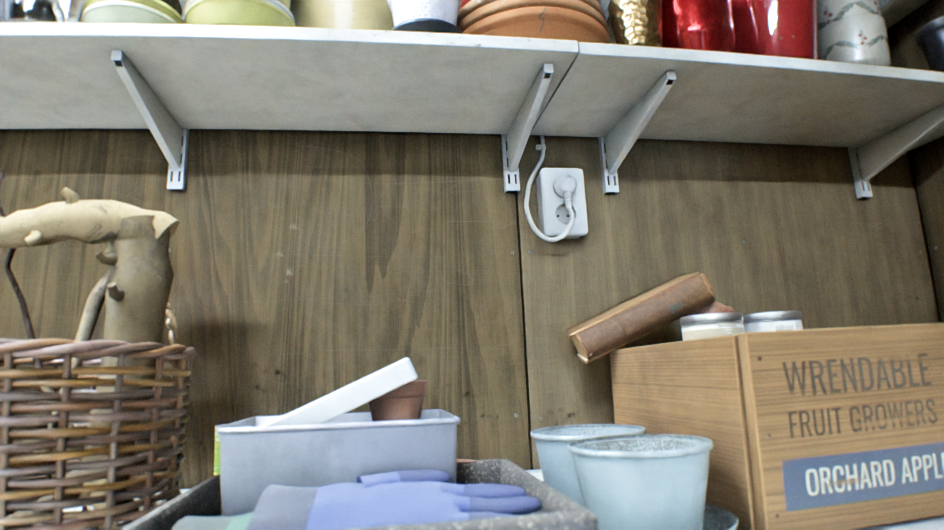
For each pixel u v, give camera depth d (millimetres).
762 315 757
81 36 686
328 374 939
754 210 1119
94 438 501
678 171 1110
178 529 444
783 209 1130
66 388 490
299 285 960
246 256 956
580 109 959
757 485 502
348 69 804
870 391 529
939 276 1139
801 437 509
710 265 1081
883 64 872
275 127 978
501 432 962
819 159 1168
